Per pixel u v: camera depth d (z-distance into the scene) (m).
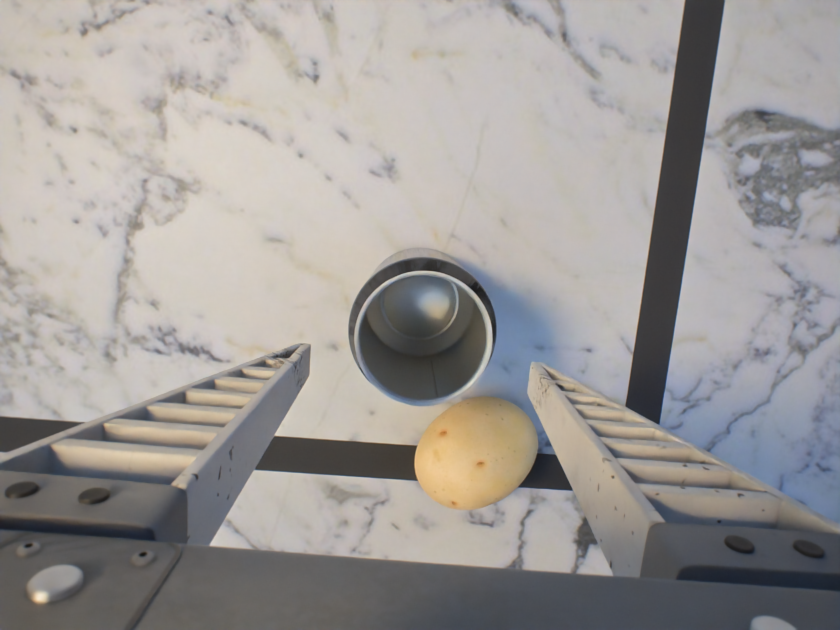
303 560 0.077
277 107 0.341
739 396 0.374
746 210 0.356
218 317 0.358
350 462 0.373
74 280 0.353
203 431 0.122
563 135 0.347
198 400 0.146
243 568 0.074
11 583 0.068
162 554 0.076
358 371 0.365
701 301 0.364
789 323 0.367
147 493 0.094
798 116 0.349
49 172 0.343
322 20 0.335
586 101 0.345
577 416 0.152
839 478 0.384
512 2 0.336
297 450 0.371
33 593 0.065
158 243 0.351
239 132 0.343
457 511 0.380
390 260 0.286
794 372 0.372
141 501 0.092
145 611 0.065
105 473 0.111
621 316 0.364
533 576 0.078
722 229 0.358
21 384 0.361
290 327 0.360
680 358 0.369
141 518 0.088
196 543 0.105
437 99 0.343
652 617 0.072
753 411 0.375
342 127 0.344
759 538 0.096
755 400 0.374
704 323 0.366
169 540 0.092
